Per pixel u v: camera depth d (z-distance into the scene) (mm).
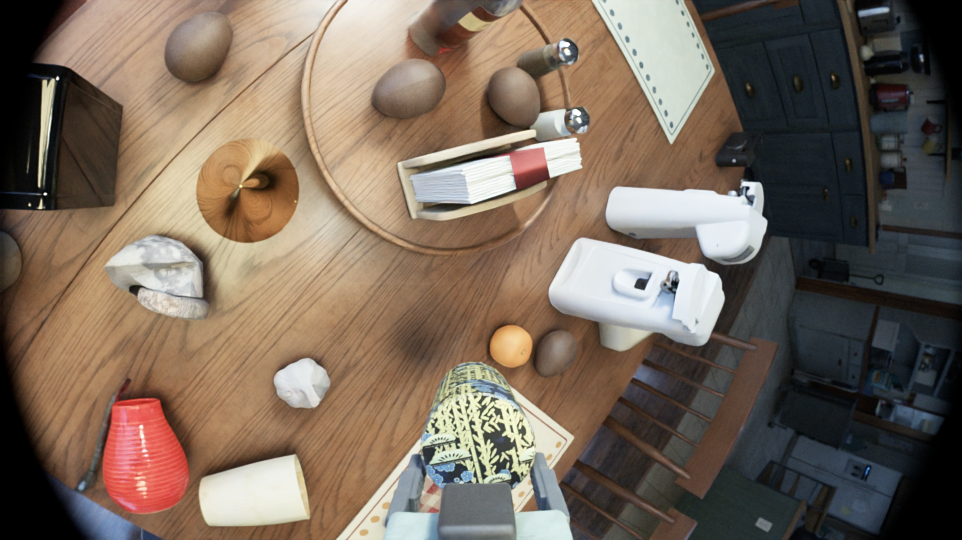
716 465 810
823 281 3337
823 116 1704
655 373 2166
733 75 1953
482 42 454
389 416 495
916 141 1715
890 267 3960
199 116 339
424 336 509
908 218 2095
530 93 429
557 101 525
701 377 2521
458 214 377
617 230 674
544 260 599
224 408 383
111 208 302
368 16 378
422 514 171
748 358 931
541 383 630
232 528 392
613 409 1994
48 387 272
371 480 491
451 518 141
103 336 307
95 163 245
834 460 4115
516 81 421
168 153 327
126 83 292
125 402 314
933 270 3426
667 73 708
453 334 531
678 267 467
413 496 209
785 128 1962
